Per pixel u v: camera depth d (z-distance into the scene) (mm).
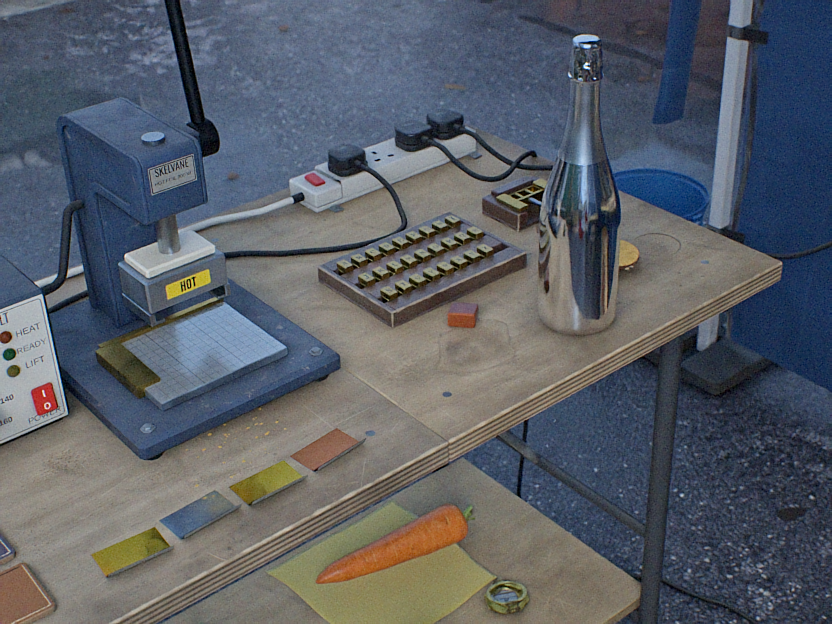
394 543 1850
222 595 1839
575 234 1333
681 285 1490
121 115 1286
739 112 2451
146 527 1155
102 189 1281
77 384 1304
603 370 1374
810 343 2524
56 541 1143
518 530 1938
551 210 1339
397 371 1357
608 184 1325
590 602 1804
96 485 1209
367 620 1786
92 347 1361
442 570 1867
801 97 2332
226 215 1658
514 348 1387
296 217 1670
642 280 1503
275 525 1152
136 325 1396
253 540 1136
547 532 1932
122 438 1241
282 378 1301
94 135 1247
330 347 1401
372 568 1838
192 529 1151
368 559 1835
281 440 1260
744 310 2624
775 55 2345
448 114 1798
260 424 1283
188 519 1163
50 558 1124
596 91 1283
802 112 2339
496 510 1979
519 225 1611
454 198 1702
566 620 1775
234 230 1644
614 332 1408
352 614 1796
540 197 1661
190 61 1257
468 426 1270
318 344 1352
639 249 1567
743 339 2657
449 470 2066
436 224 1576
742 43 2370
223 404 1264
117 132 1249
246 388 1286
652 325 1418
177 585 1090
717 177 2523
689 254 1552
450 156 1719
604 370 1375
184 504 1181
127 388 1290
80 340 1374
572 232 1332
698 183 2889
